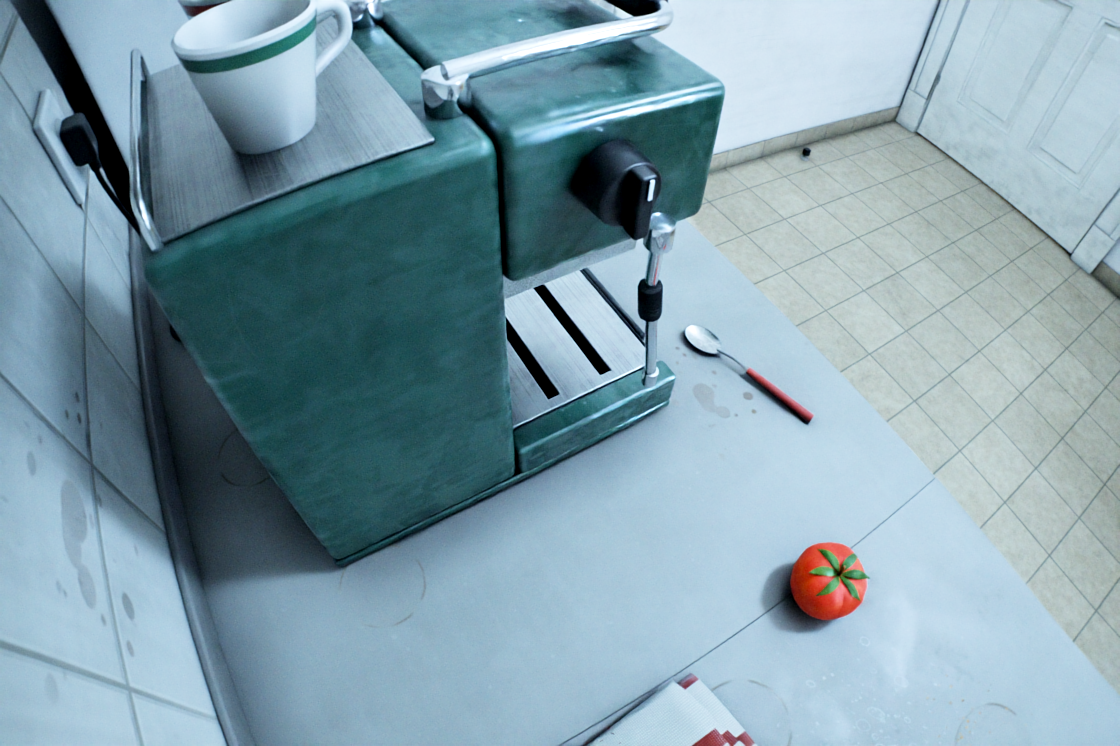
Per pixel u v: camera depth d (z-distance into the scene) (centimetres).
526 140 25.8
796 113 231.3
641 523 47.9
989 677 39.8
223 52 19.2
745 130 223.6
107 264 50.7
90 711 21.5
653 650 41.9
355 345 29.0
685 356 57.9
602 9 34.6
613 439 52.3
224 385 26.1
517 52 25.8
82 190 46.1
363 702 38.8
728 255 202.2
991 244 217.4
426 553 45.7
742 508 48.8
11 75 38.1
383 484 38.8
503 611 43.4
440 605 43.4
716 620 43.3
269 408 28.7
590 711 39.3
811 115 237.2
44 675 19.7
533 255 31.2
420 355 32.1
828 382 56.7
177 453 49.5
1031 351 183.6
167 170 23.5
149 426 47.0
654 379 43.4
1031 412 168.0
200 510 46.5
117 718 23.2
